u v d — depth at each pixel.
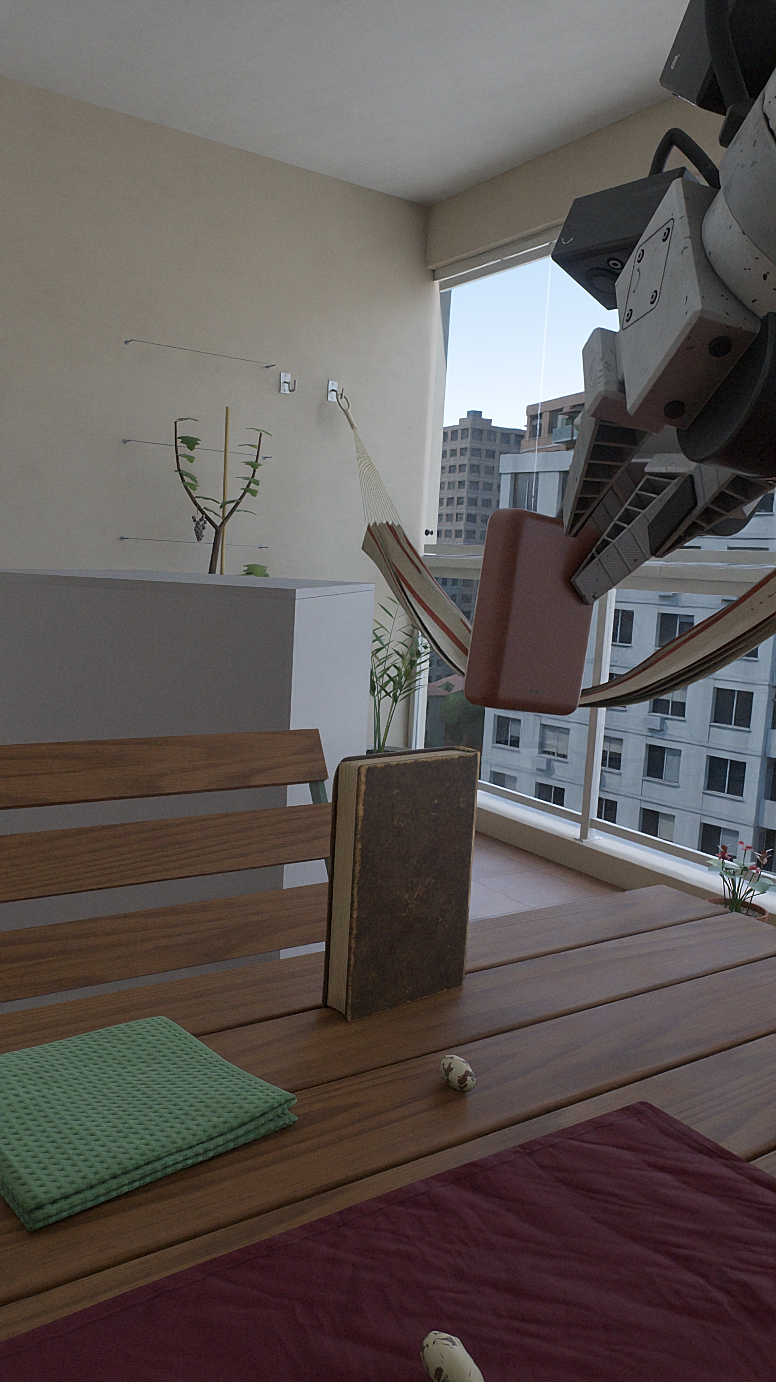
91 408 3.546
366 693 2.766
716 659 2.641
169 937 0.990
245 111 3.403
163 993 0.702
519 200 3.733
